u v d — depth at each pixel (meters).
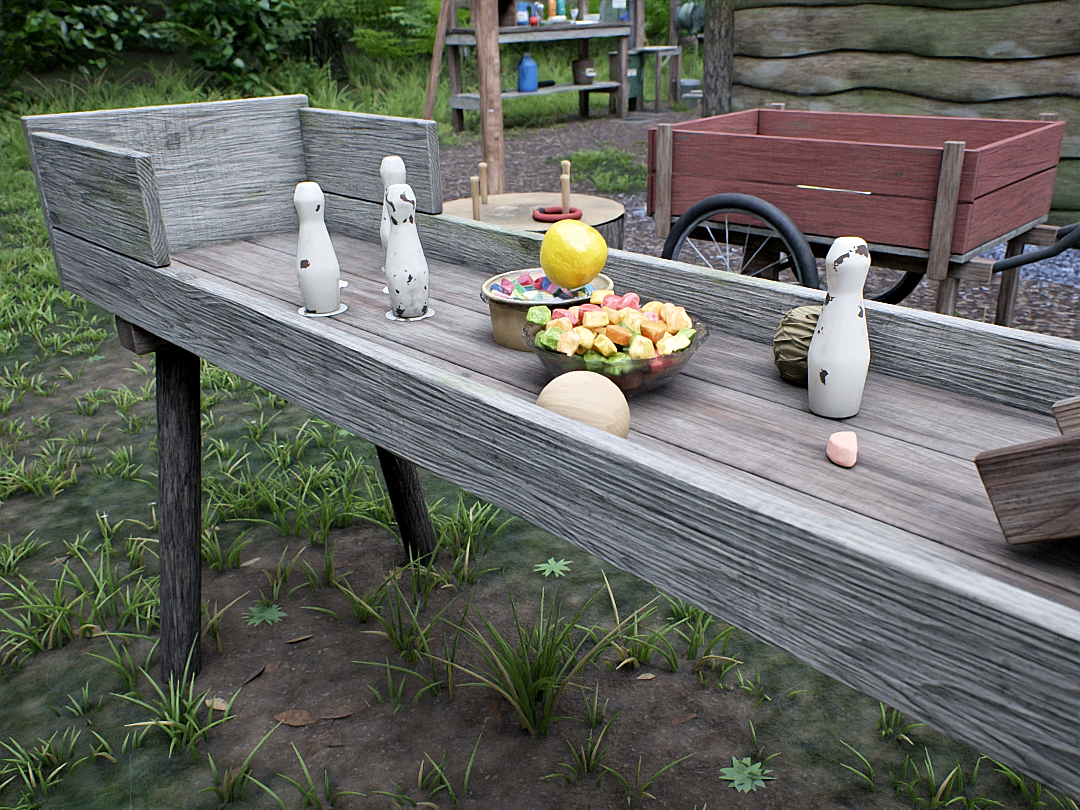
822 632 0.588
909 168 2.306
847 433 0.812
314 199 1.181
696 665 1.526
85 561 1.743
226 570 1.846
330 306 1.230
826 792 1.293
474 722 1.434
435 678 1.495
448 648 1.600
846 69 4.364
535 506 0.765
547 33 7.868
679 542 0.656
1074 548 0.669
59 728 1.455
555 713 1.447
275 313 1.014
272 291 1.339
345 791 1.261
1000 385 0.902
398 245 1.170
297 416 2.536
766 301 1.064
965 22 3.949
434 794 1.297
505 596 1.734
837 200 2.450
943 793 1.289
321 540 1.923
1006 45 3.858
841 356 0.852
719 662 1.548
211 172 1.585
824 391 0.871
